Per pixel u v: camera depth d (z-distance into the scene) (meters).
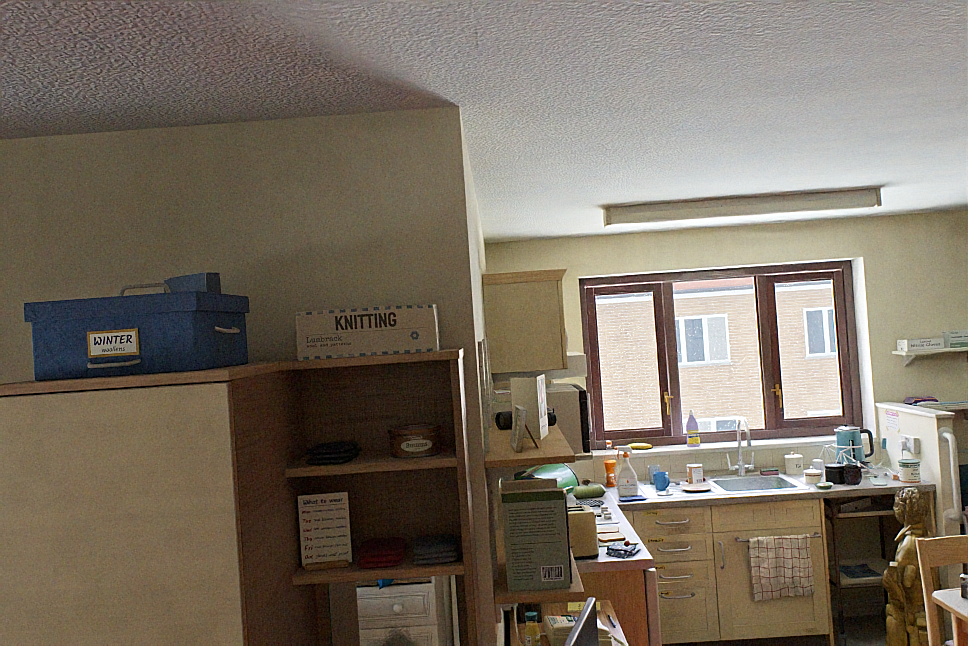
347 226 1.910
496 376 3.829
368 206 1.910
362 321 1.701
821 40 1.615
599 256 4.942
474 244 2.454
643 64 1.691
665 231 4.936
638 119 2.151
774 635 4.303
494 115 2.013
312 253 1.911
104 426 1.381
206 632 1.373
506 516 1.963
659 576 4.316
